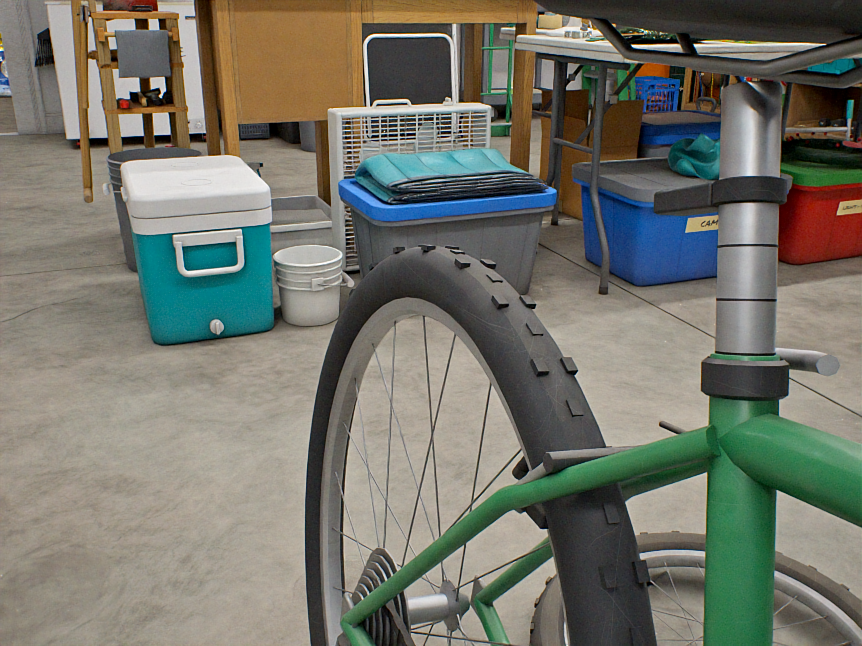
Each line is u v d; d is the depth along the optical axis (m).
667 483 0.490
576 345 2.190
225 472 1.590
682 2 0.362
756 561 0.378
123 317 2.347
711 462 0.390
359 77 2.727
